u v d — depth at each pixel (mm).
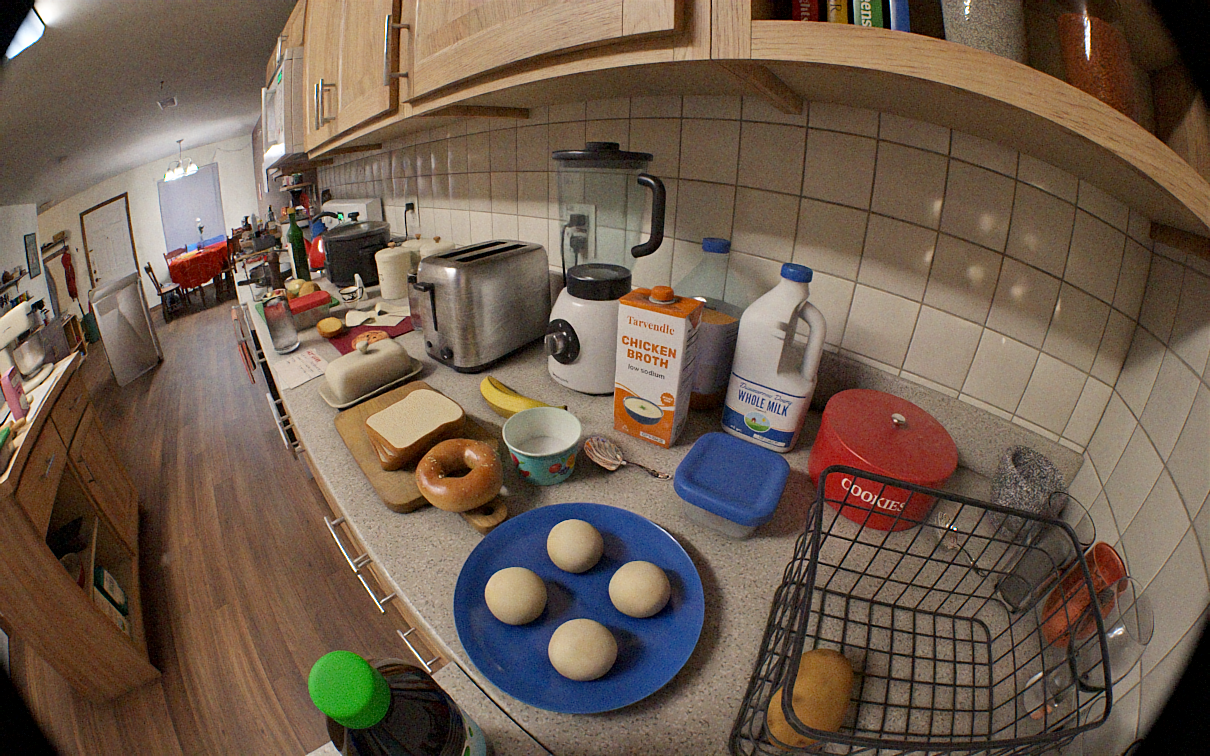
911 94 282
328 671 100
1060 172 245
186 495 1315
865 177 463
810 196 530
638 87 552
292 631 933
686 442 551
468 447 452
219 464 1563
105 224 2774
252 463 1621
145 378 2239
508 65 414
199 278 3731
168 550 1008
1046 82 108
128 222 3154
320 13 744
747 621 311
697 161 627
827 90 379
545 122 798
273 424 1930
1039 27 159
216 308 3850
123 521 812
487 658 266
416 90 538
